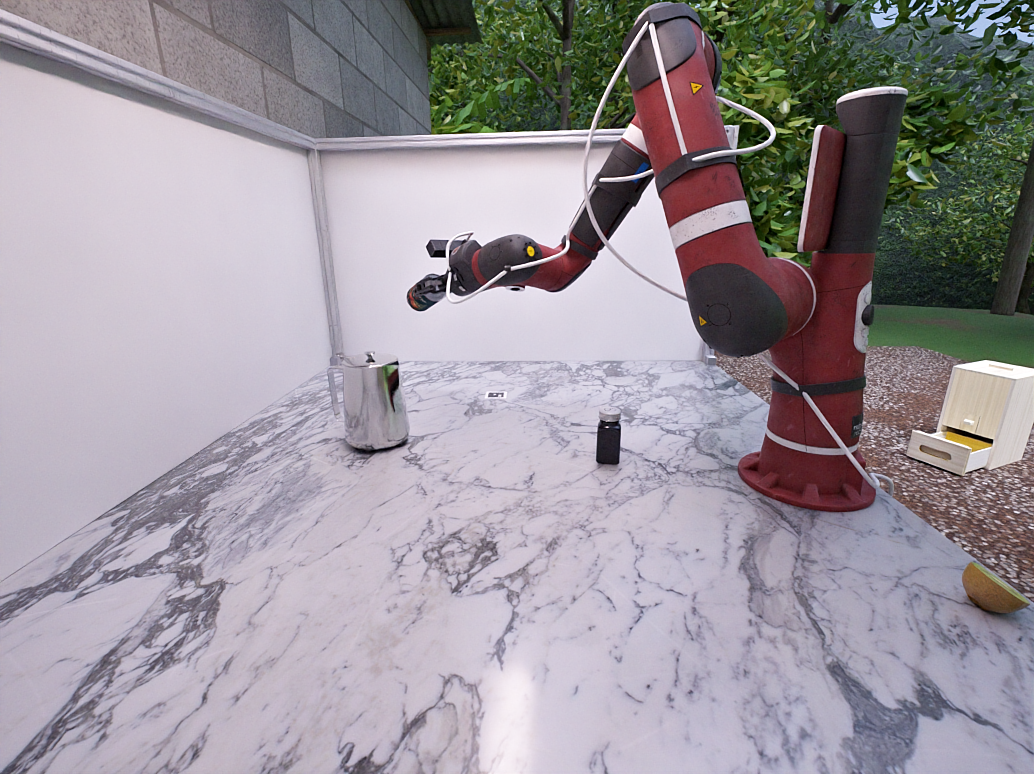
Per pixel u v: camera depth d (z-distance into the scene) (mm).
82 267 770
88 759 428
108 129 817
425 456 996
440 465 956
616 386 1415
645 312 1636
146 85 859
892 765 412
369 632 559
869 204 701
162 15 1007
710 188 655
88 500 781
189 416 1008
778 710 460
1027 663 504
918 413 3138
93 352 790
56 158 729
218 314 1100
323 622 575
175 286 969
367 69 2178
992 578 566
